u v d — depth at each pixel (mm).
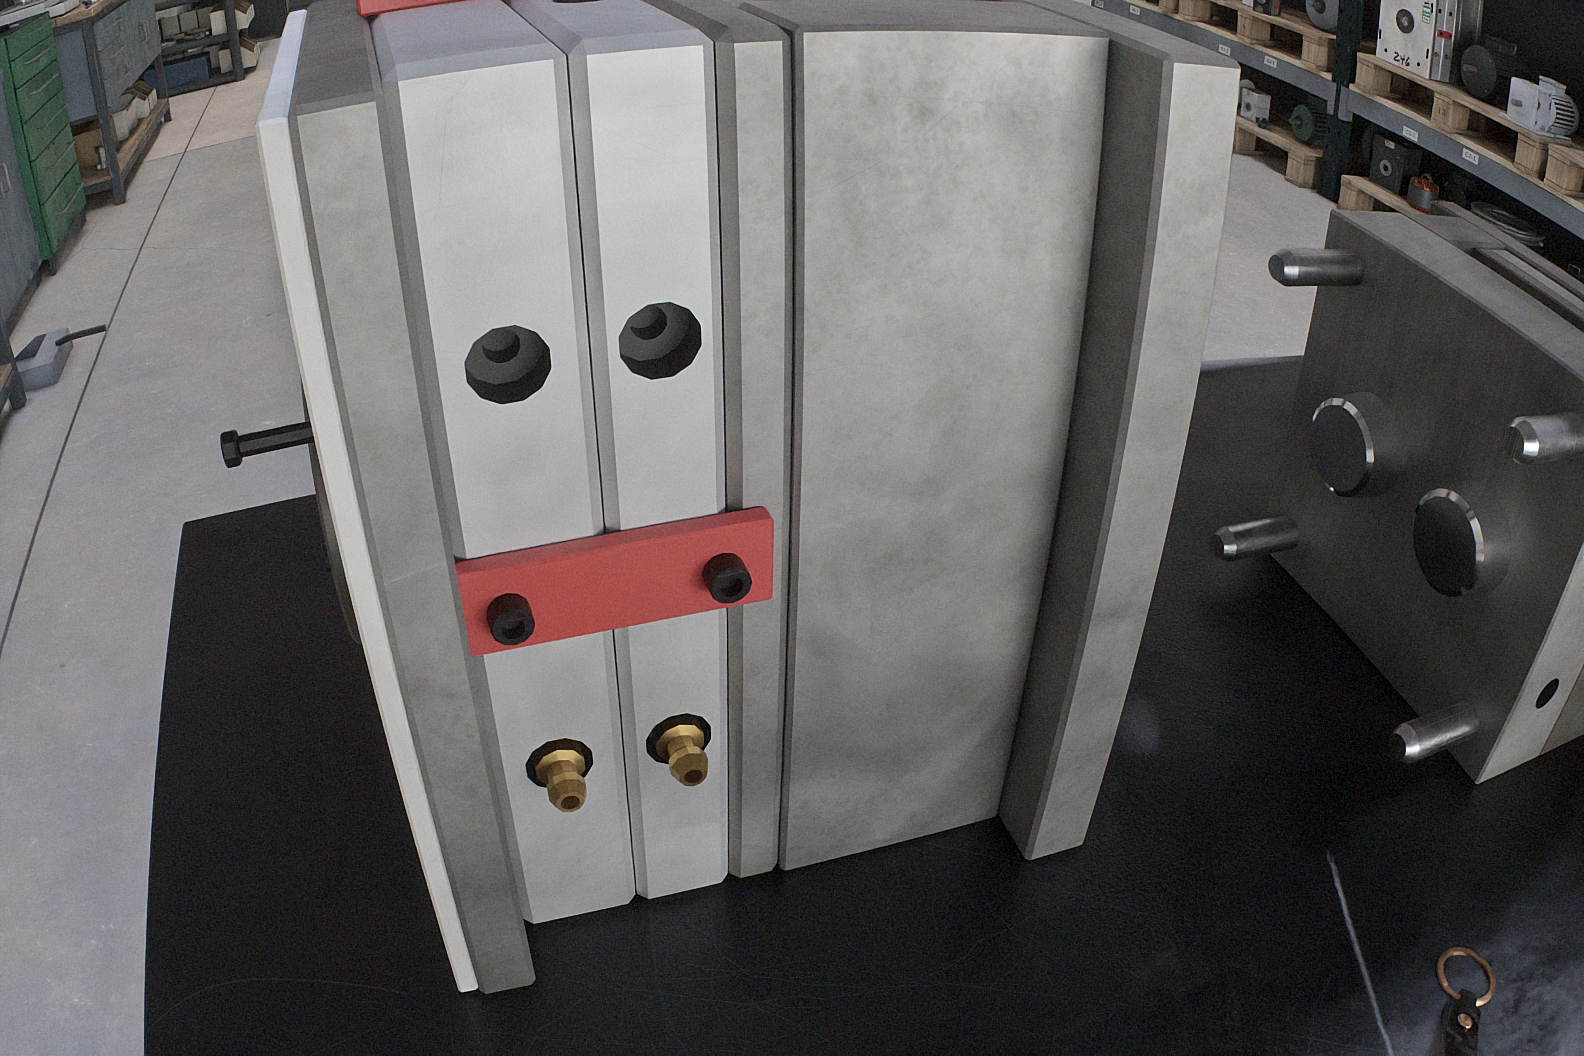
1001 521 357
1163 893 417
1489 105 2970
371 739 505
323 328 246
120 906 1576
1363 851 420
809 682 380
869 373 313
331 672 540
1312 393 510
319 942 423
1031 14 275
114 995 1456
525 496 312
